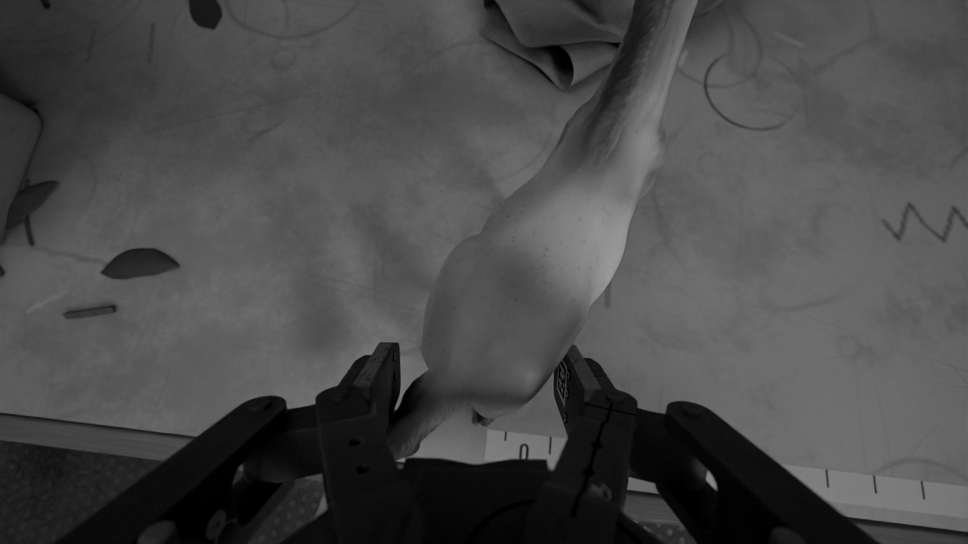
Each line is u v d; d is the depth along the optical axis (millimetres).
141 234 265
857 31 300
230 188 272
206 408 237
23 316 252
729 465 86
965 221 262
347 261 259
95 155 279
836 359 241
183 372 242
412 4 310
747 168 273
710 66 292
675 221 264
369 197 270
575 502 65
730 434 97
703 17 305
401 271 257
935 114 282
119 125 285
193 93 292
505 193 270
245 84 293
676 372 240
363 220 266
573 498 66
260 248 261
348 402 108
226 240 263
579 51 268
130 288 255
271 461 103
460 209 267
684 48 298
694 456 96
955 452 228
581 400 120
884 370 239
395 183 272
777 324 247
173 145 281
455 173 274
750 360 241
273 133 283
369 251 260
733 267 256
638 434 106
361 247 261
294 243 262
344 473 75
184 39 304
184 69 297
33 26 308
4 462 1075
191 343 246
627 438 86
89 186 274
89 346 247
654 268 256
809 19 304
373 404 120
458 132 282
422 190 271
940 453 228
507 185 271
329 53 299
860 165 273
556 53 287
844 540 68
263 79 294
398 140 281
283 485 106
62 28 307
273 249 261
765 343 244
